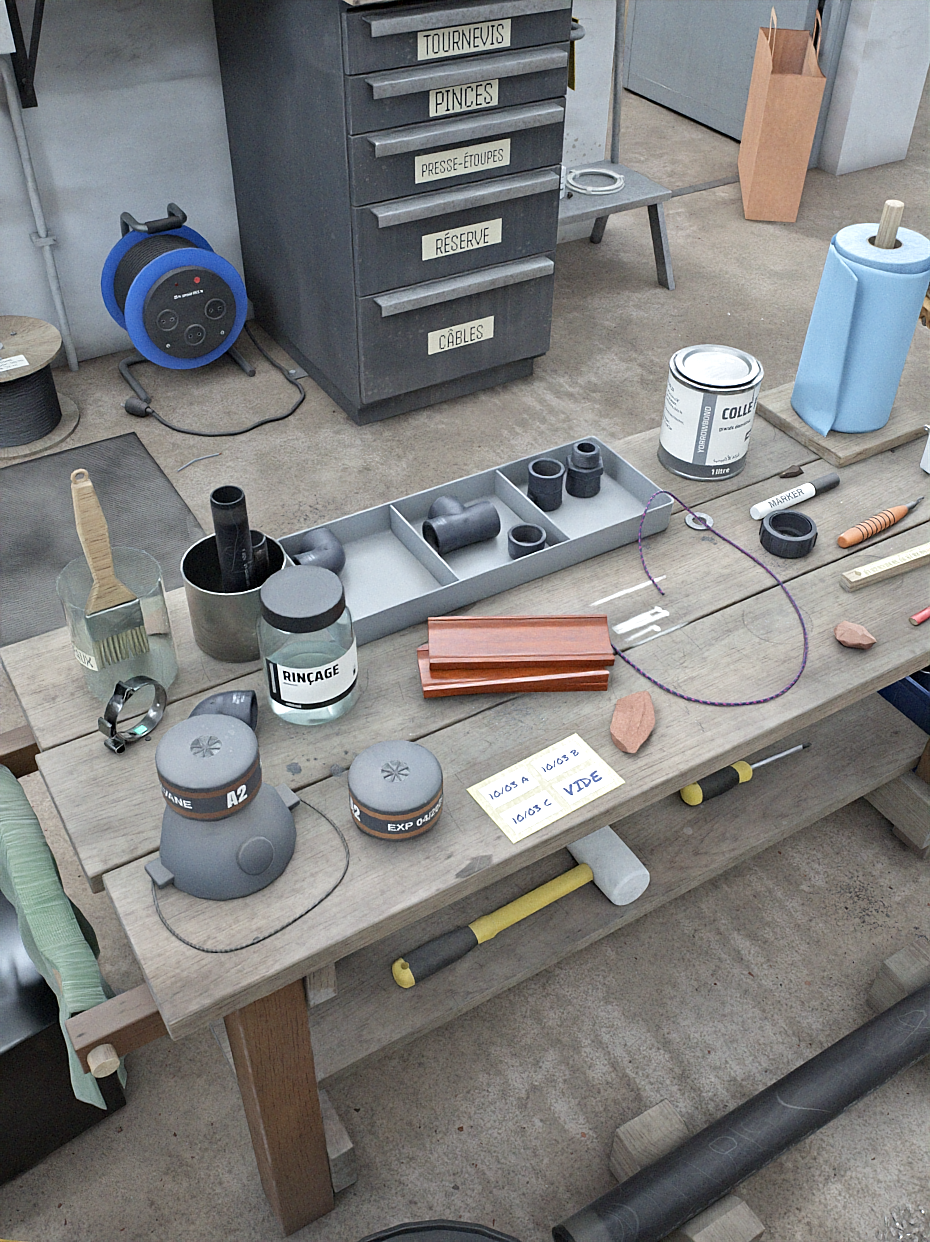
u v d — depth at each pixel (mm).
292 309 2541
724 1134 1226
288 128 2240
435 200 2165
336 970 1325
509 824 1017
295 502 2257
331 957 936
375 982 1314
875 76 3444
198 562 1174
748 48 3615
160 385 2577
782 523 1338
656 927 1552
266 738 1089
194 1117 1347
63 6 2225
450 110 2102
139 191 2502
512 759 1075
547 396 2573
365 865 983
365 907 951
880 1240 1261
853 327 1384
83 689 1132
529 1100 1370
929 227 3311
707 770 1092
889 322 1367
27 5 2193
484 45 2064
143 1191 1284
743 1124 1234
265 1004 968
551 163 2282
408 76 1998
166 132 2461
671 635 1208
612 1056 1413
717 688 1150
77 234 2485
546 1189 1294
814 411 1476
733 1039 1433
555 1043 1425
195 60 2408
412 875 976
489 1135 1338
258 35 2216
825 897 1593
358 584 1255
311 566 1071
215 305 2450
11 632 1957
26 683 1137
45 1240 1244
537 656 1144
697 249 3169
